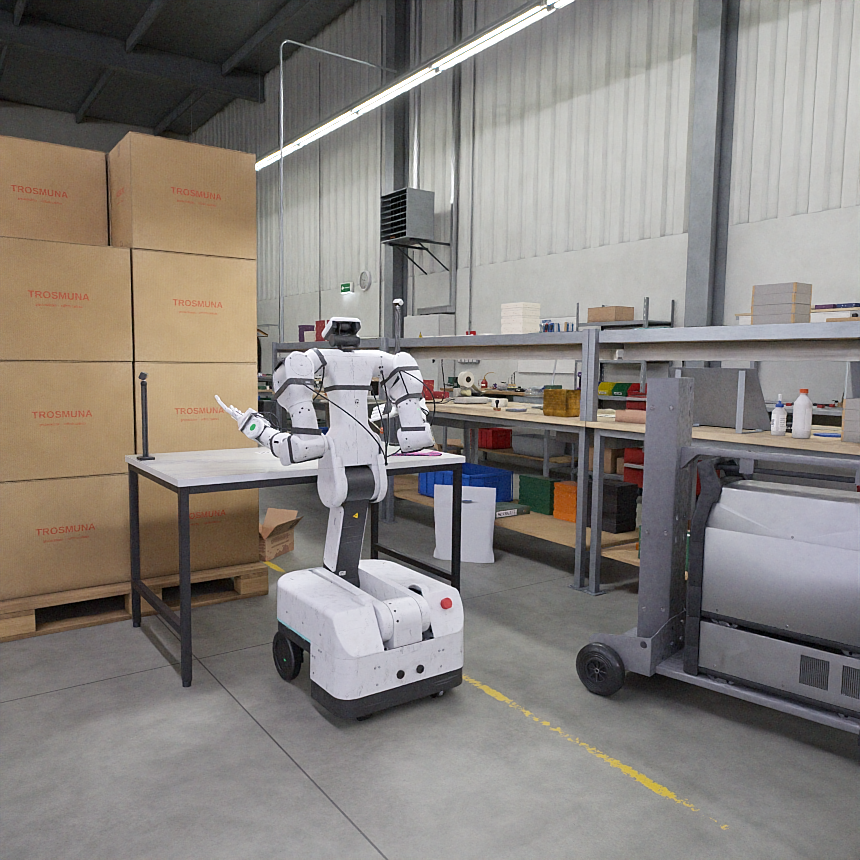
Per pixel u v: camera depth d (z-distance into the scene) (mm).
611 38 7268
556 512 4597
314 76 12407
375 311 11102
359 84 11241
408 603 2483
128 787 2023
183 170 3408
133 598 3214
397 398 2763
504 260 8687
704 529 2429
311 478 2866
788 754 2242
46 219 3476
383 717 2442
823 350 2965
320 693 2431
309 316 12938
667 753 2238
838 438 2985
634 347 3739
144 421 3024
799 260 5800
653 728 2392
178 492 2588
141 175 3304
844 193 5501
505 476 5076
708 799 2003
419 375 2784
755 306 3082
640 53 6949
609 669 2579
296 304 13350
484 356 4720
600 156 7401
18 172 3394
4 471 3088
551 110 7933
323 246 12467
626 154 7181
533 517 4622
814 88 5682
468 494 4336
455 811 1934
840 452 2716
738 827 1883
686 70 6553
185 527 2594
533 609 3541
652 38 6875
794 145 5793
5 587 3131
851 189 5459
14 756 2173
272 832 1838
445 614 2564
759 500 2333
